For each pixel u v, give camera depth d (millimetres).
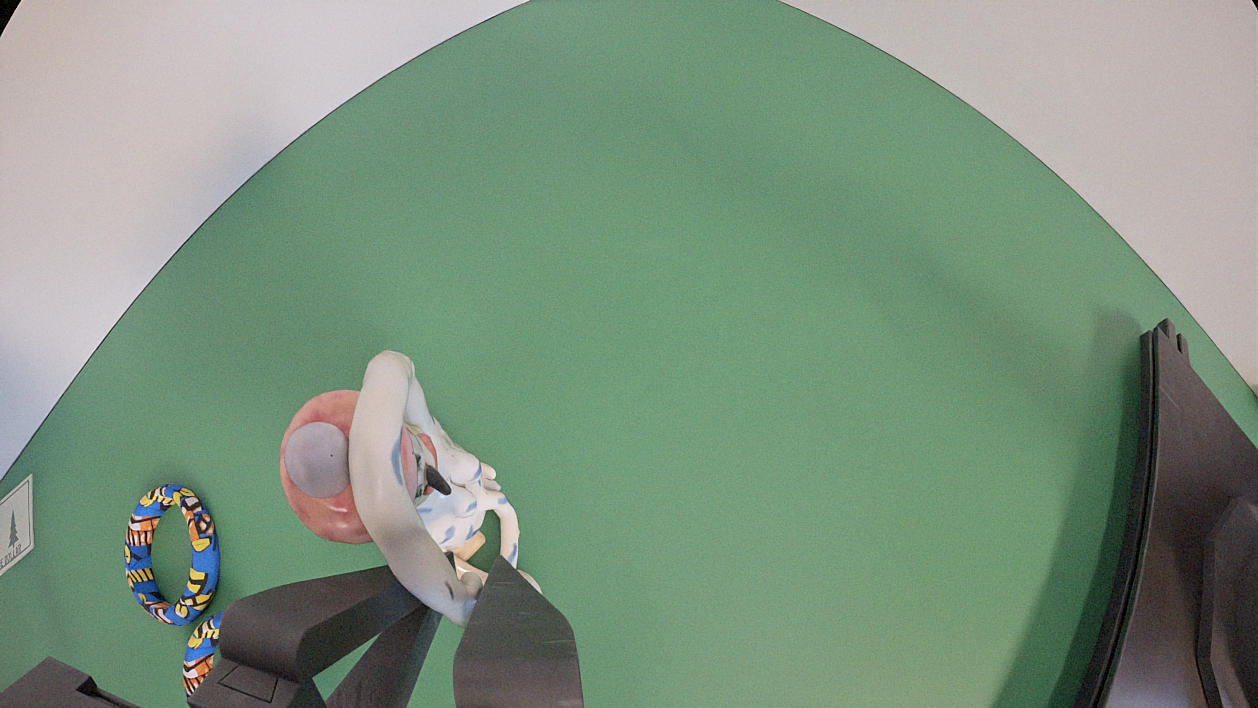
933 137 365
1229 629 134
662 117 334
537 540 213
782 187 311
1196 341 308
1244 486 186
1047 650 188
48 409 200
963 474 235
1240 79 166
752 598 206
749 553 215
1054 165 377
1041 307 292
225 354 238
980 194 338
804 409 246
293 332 247
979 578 210
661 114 336
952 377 260
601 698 184
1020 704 175
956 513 225
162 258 260
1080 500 229
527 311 260
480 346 250
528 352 250
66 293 188
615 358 252
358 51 315
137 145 192
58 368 200
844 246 293
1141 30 208
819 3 436
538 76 354
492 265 271
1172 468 191
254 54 234
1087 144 327
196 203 267
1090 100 292
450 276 267
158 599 164
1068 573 208
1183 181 258
